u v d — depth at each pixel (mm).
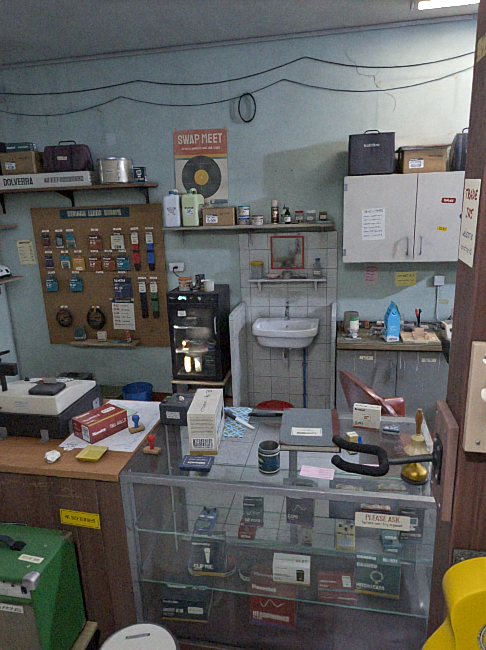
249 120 3455
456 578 696
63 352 4320
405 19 3075
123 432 1839
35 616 1420
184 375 3676
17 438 1825
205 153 3597
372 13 2950
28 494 1672
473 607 660
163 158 3671
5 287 4258
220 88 3454
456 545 770
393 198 3132
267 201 3602
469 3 2852
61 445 1759
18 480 1664
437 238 3144
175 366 3671
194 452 1654
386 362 3173
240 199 3638
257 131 3483
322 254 3619
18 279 4210
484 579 667
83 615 1670
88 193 3868
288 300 3767
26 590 1413
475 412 690
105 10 2744
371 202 3165
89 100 3665
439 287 3522
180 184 3696
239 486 1491
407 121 3272
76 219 3925
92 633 1674
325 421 1812
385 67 3208
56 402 1773
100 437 1781
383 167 3150
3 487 1687
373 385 3233
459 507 751
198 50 3415
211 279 3561
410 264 3519
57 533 1579
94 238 3924
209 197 3680
